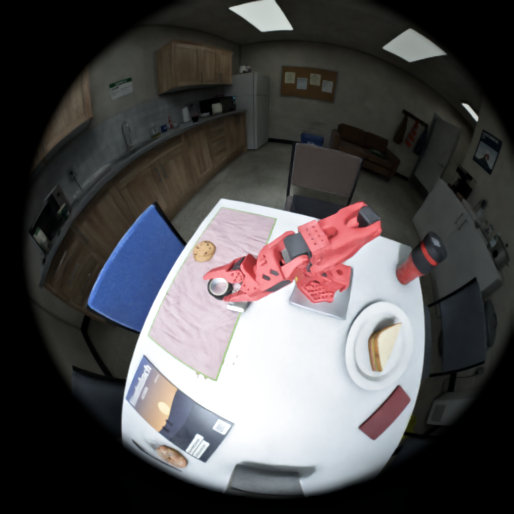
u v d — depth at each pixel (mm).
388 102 1608
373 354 216
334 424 126
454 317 286
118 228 745
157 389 140
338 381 202
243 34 822
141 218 352
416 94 1064
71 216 264
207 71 1032
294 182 941
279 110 2592
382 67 1010
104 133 477
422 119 1425
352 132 2309
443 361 211
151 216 387
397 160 1938
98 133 404
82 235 379
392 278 356
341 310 294
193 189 1701
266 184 1939
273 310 309
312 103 2286
